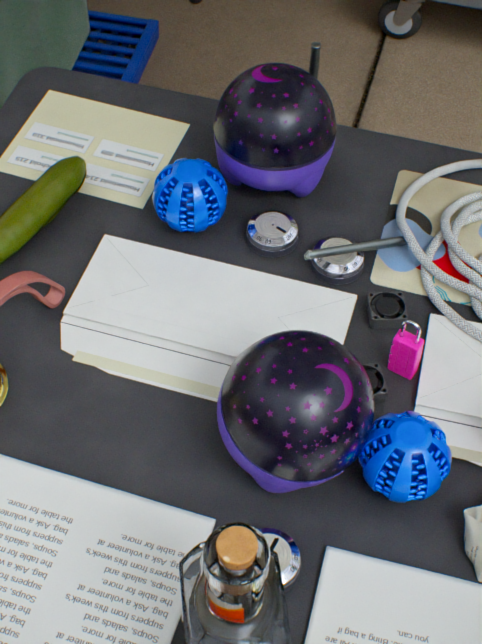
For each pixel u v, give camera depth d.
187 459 0.805
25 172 1.002
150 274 0.917
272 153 0.911
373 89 2.208
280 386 0.704
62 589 0.730
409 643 0.711
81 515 0.767
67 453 0.806
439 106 2.177
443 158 1.030
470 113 2.165
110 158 1.017
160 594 0.730
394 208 0.983
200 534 0.760
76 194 0.986
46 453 0.805
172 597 0.729
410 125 2.137
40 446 0.809
